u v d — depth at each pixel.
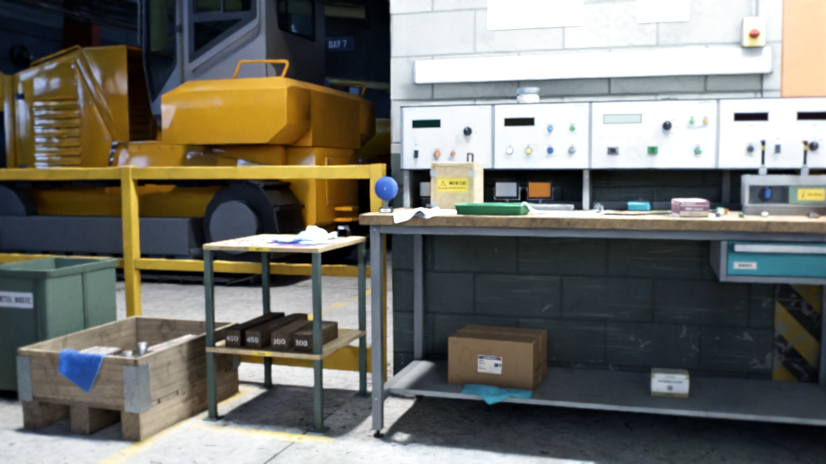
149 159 8.245
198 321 3.909
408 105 3.735
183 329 3.938
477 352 3.281
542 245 3.605
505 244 3.654
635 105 3.194
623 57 3.388
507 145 3.359
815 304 3.289
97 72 8.302
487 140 3.382
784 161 3.048
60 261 4.172
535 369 3.247
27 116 8.596
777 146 3.046
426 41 3.685
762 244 2.707
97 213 8.490
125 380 3.126
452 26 3.644
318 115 7.751
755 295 3.356
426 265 3.773
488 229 2.997
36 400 3.275
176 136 7.432
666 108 3.160
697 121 3.130
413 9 3.691
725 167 3.114
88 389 3.162
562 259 3.584
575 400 3.078
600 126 3.241
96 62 8.296
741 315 3.379
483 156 3.392
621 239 3.501
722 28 3.309
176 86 7.928
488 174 3.651
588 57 3.430
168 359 3.303
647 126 3.187
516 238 3.637
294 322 3.560
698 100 3.123
